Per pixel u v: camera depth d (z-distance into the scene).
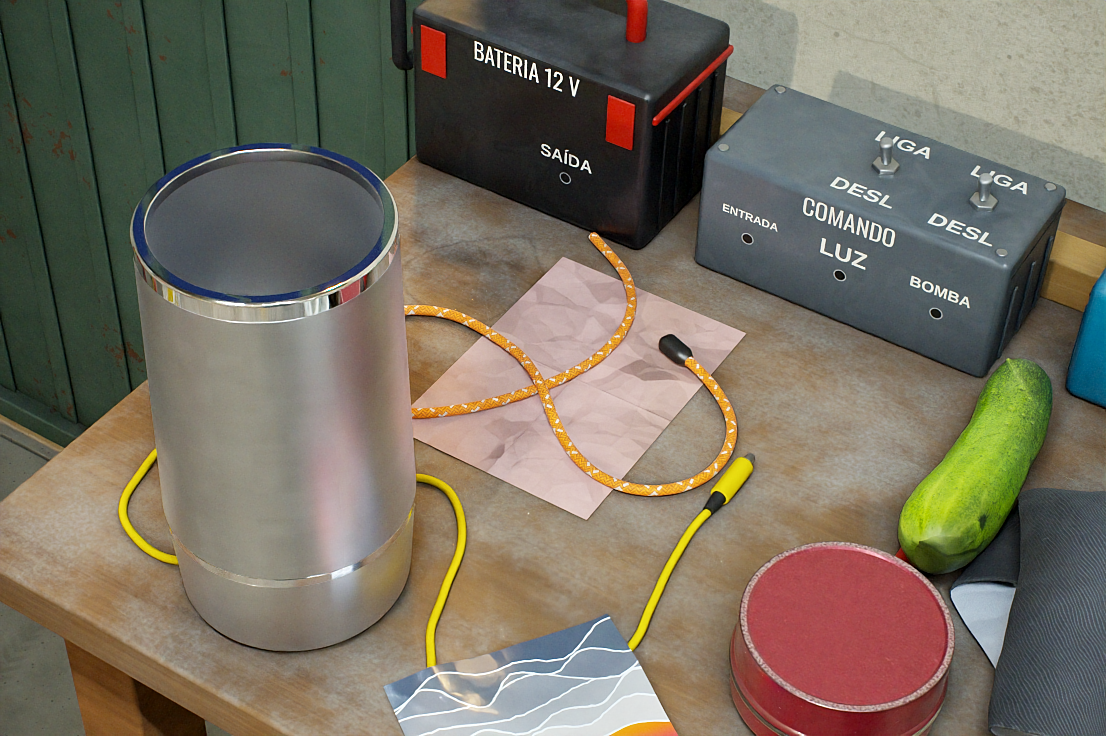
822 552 0.900
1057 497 0.946
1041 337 1.104
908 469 1.020
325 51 1.564
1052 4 1.152
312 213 0.862
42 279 1.999
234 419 0.803
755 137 1.099
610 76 1.088
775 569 0.891
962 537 0.925
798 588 0.883
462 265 1.138
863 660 0.854
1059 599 0.898
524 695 0.896
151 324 0.798
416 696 0.894
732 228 1.109
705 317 1.108
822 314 1.112
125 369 2.012
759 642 0.860
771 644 0.859
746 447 1.029
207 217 0.851
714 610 0.942
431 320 1.100
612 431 1.034
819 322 1.109
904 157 1.089
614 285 1.127
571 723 0.883
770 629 0.865
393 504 0.877
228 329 0.770
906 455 1.028
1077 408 1.060
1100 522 0.925
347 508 0.850
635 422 1.040
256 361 0.780
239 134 1.688
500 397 1.043
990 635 0.928
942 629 0.869
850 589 0.884
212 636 0.920
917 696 0.840
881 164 1.078
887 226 1.046
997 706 0.874
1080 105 1.181
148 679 0.926
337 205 0.853
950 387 1.070
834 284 1.091
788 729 0.855
